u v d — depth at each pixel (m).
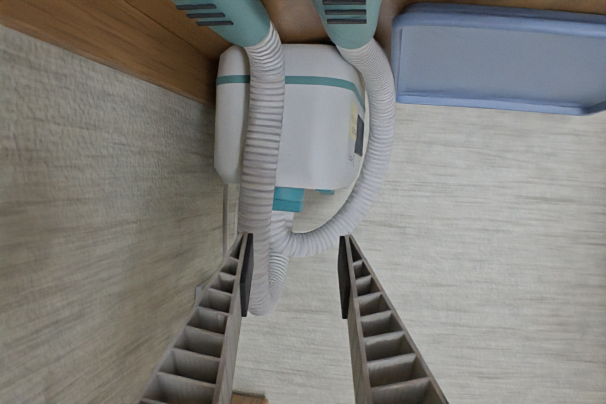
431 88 0.489
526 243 0.541
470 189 0.547
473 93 0.496
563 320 0.539
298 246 0.452
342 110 0.349
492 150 0.541
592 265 0.531
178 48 0.360
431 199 0.554
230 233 0.572
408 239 0.560
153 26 0.316
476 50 0.332
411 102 0.523
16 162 0.215
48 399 0.244
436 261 0.557
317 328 0.580
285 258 0.476
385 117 0.423
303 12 0.292
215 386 0.127
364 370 0.134
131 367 0.343
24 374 0.225
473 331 0.554
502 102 0.507
